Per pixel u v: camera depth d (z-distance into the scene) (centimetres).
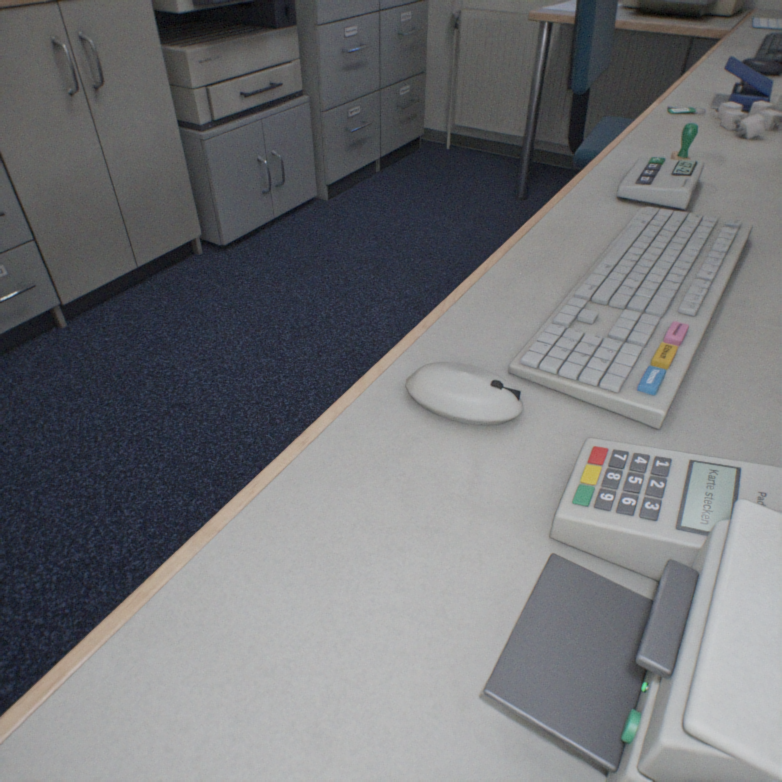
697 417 52.9
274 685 35.1
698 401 54.6
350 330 193.5
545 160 309.8
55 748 32.5
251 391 169.9
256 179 233.8
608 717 29.9
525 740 32.8
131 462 148.8
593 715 30.0
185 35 208.9
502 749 32.5
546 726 29.6
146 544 130.3
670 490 40.6
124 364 179.4
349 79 254.6
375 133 284.7
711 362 59.1
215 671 35.7
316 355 183.1
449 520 44.2
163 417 161.5
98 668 35.8
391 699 34.5
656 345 58.0
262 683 35.2
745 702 21.8
